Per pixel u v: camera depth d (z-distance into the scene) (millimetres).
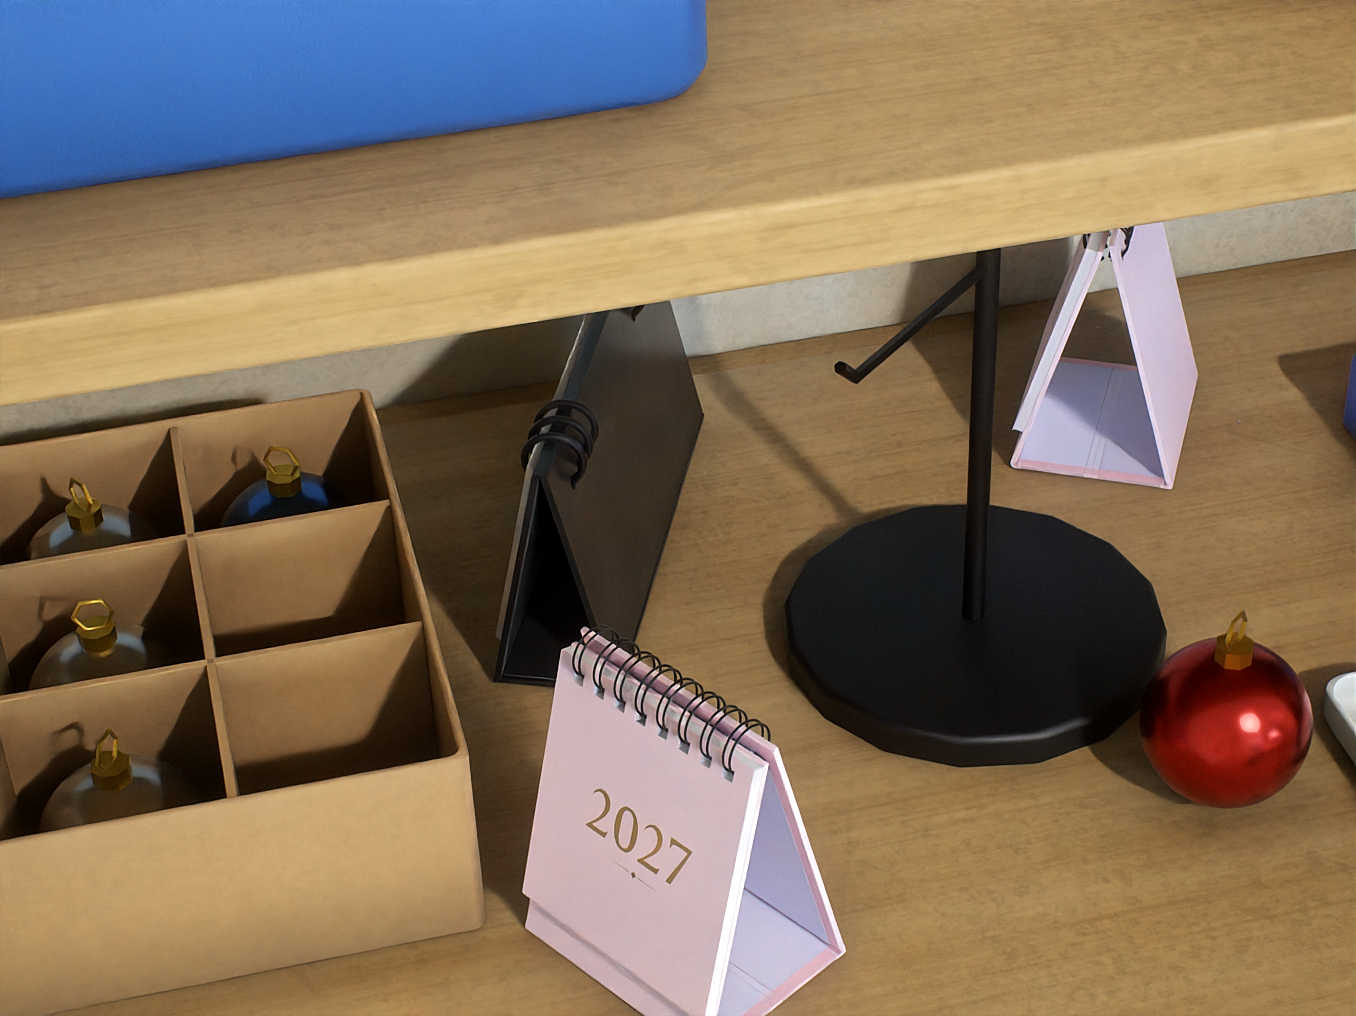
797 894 773
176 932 766
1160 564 929
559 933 783
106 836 739
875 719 851
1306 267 1085
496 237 539
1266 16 608
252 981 782
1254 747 794
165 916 762
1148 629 881
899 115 575
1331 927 785
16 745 796
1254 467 974
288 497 882
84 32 537
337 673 809
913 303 1061
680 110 580
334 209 550
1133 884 802
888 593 902
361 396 910
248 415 904
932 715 850
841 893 803
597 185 555
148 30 540
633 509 914
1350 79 581
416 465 993
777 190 551
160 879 753
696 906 732
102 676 814
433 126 569
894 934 789
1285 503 955
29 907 747
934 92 583
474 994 775
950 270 1056
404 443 1005
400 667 814
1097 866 809
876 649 878
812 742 859
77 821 764
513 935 794
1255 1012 759
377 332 540
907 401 1016
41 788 808
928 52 599
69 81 542
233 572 859
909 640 881
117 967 769
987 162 557
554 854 771
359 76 557
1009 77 588
